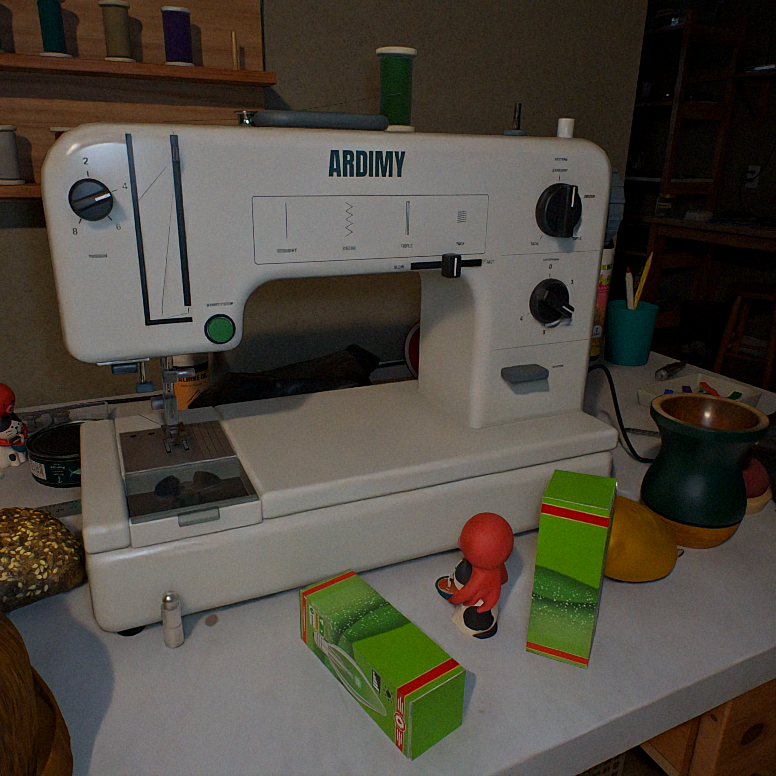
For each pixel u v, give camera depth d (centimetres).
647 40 375.2
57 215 35.7
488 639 41.9
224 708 36.3
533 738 34.9
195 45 73.7
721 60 368.3
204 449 47.6
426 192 43.8
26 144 69.5
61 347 78.2
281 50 78.9
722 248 374.9
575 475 39.7
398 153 42.1
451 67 89.0
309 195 40.7
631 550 43.9
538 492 50.9
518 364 51.5
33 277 74.7
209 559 41.0
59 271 36.6
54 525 47.4
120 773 32.4
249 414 54.0
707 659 40.6
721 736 45.8
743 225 311.5
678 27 339.2
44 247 74.3
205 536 40.7
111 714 35.8
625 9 98.2
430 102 89.2
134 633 41.5
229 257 39.9
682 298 412.3
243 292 41.1
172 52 69.6
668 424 49.4
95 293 37.4
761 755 49.4
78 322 37.6
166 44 69.7
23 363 77.0
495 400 51.7
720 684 40.4
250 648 40.7
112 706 36.3
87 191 35.0
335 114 43.6
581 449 51.6
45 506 55.9
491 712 36.4
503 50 91.6
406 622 37.6
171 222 37.9
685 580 48.2
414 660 34.8
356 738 34.6
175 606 39.8
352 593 40.0
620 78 101.6
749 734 47.4
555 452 50.6
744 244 305.8
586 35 96.6
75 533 52.3
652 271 356.2
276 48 78.6
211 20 73.6
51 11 64.1
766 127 350.4
